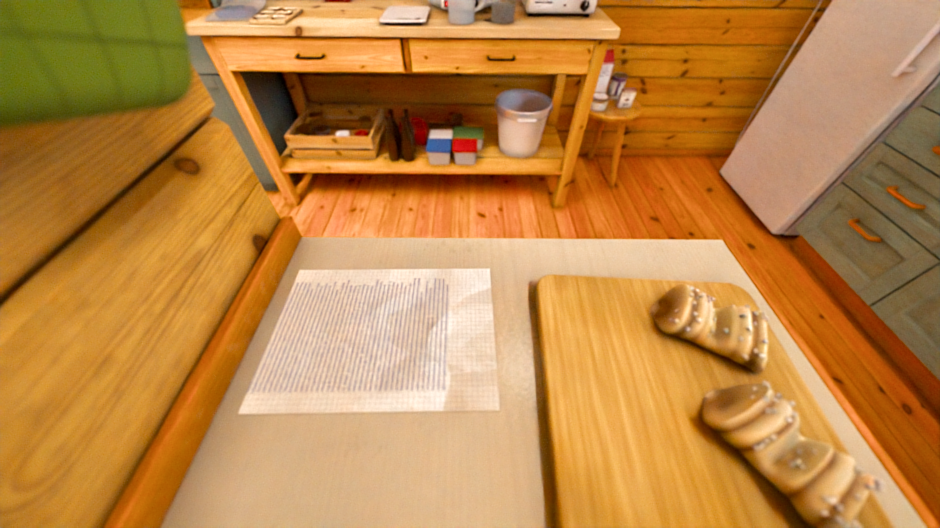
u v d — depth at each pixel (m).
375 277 0.406
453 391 0.315
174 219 0.271
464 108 2.037
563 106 2.030
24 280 0.189
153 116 0.252
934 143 1.120
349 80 1.917
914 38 1.149
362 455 0.279
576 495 0.247
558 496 0.248
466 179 2.060
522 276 0.409
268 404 0.305
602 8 1.665
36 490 0.185
